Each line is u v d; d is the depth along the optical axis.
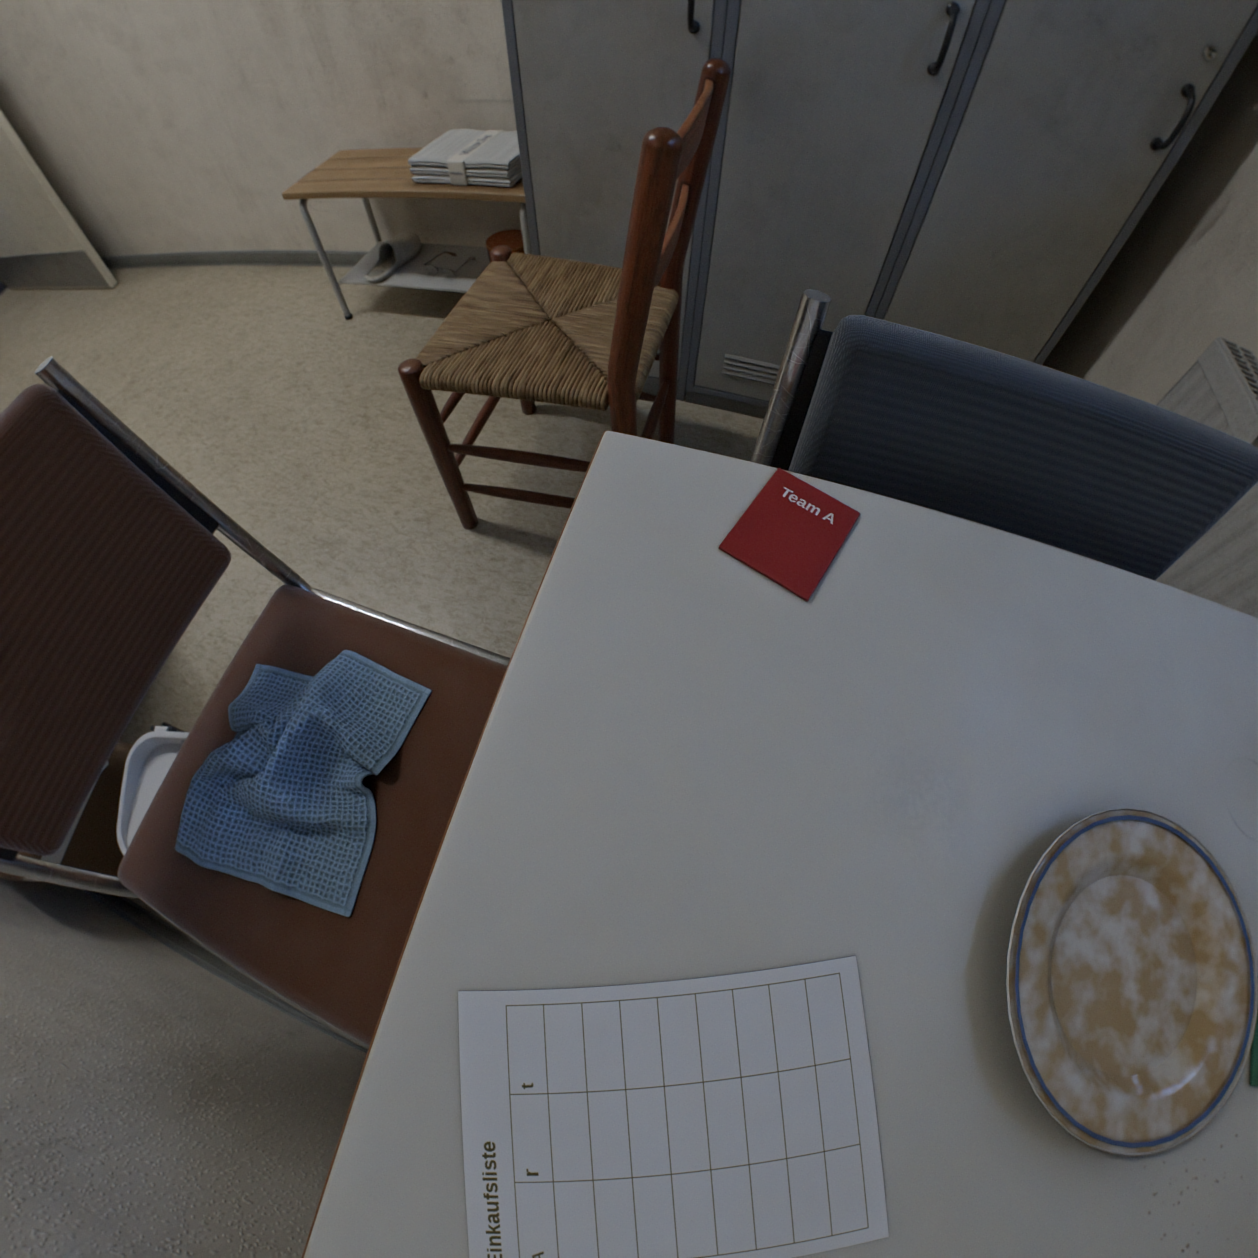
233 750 0.518
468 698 0.595
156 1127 0.384
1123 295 0.893
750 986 0.253
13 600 0.351
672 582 0.357
